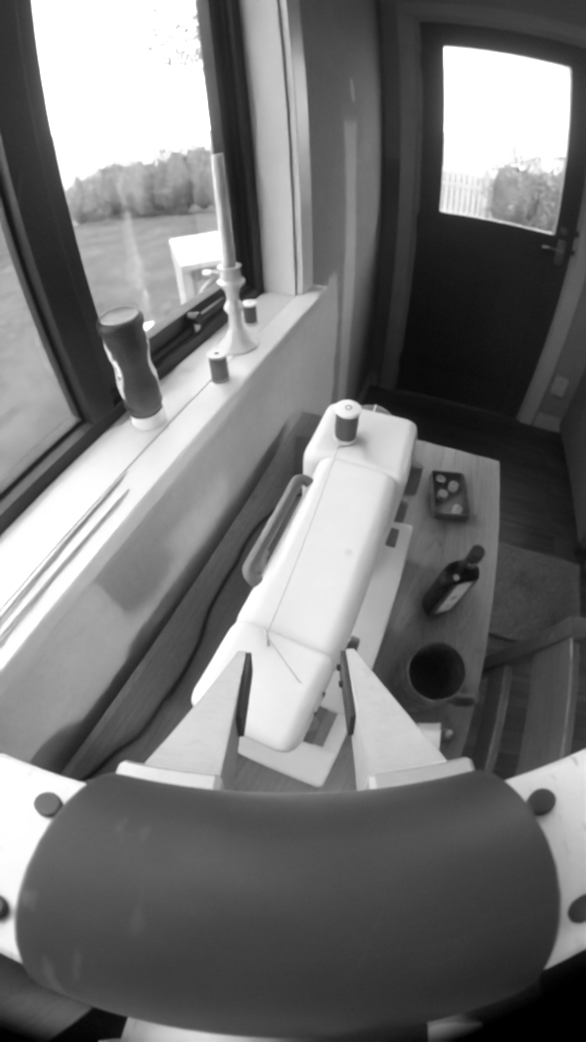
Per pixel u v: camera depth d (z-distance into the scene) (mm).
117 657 481
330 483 365
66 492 400
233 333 598
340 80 732
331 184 833
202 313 619
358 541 310
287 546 316
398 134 1309
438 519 634
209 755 75
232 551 635
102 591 426
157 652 499
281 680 222
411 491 403
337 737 327
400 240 1608
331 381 1278
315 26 538
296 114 543
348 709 93
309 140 654
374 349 2063
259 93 535
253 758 316
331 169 810
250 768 358
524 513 1373
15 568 321
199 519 625
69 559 330
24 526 363
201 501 616
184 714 422
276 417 851
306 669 226
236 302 569
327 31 593
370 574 296
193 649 497
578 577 1073
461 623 476
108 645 456
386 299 1847
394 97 1205
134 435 468
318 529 325
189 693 447
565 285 1307
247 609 275
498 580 1164
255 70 506
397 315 1855
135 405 428
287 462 790
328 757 307
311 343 963
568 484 1437
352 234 1119
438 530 616
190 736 82
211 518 667
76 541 347
